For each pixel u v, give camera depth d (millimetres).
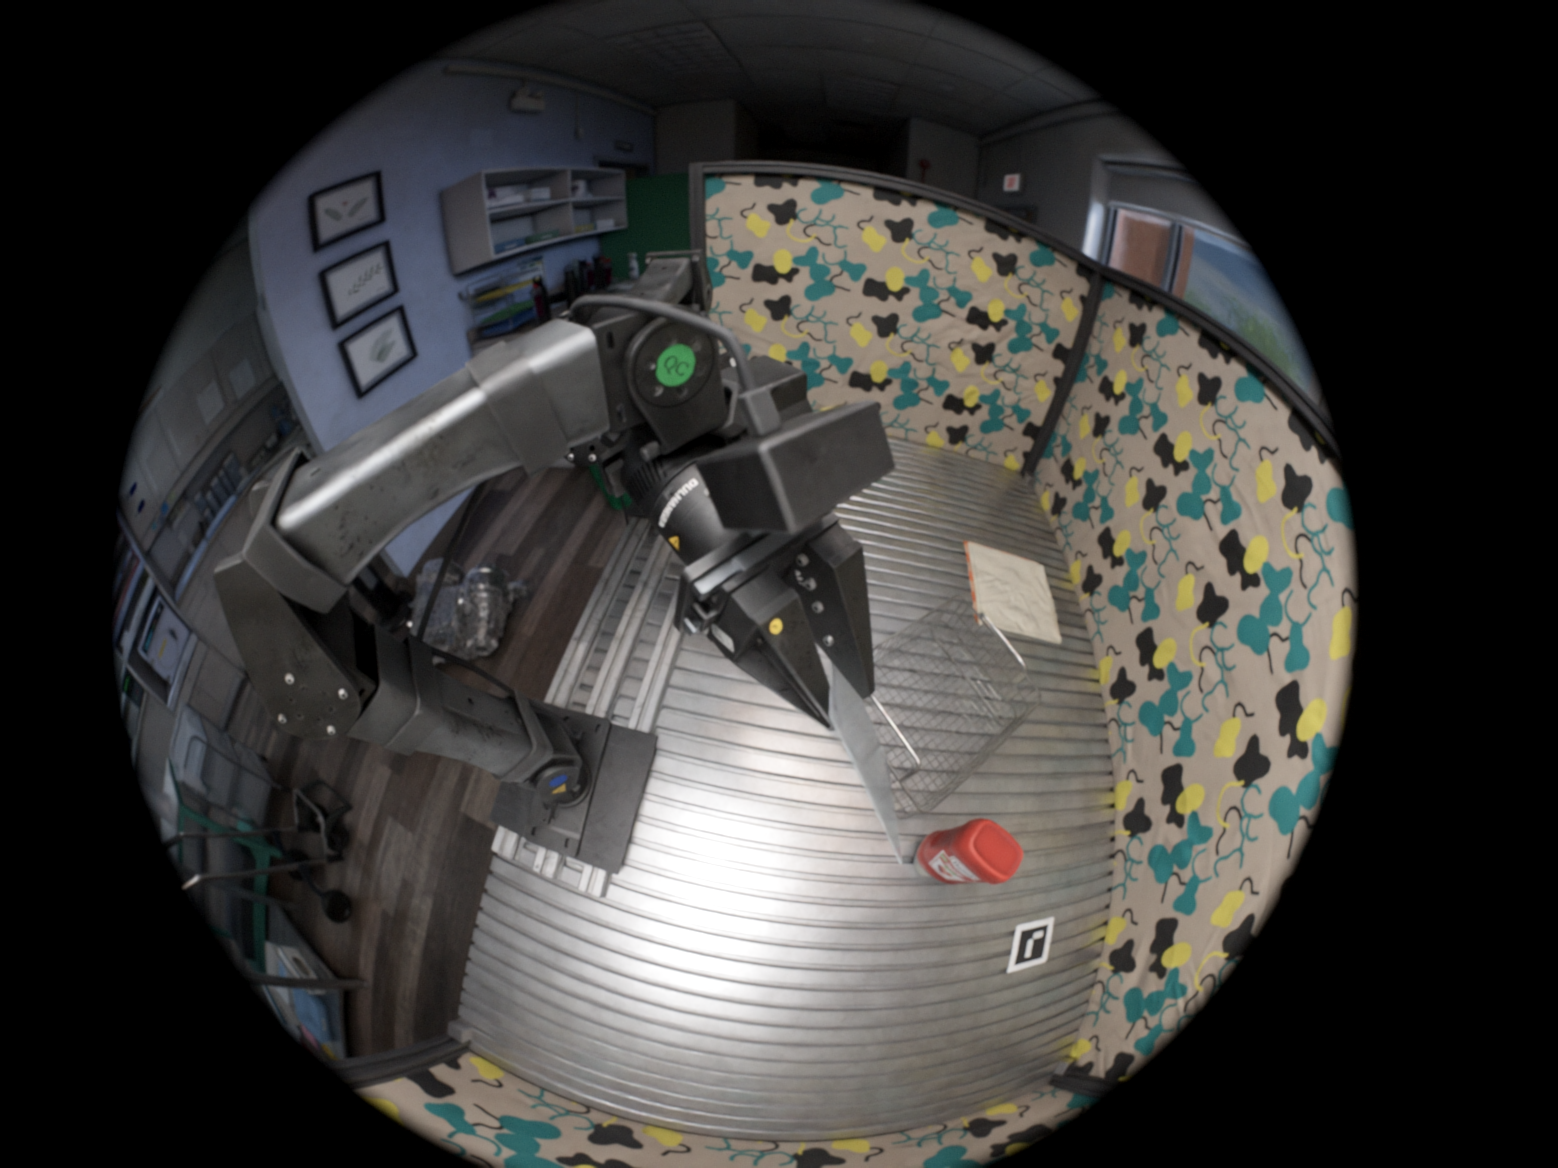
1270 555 142
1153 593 425
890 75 722
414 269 995
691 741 524
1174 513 367
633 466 228
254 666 80
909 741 517
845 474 142
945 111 1044
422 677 202
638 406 171
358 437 113
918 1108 137
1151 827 288
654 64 784
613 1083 200
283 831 640
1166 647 375
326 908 562
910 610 653
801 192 532
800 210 571
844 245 620
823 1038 262
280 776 953
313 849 803
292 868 504
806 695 227
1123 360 440
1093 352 541
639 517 743
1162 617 395
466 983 265
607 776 456
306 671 108
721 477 148
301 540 89
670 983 320
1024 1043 171
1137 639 457
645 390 163
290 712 105
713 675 591
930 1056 210
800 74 989
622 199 1915
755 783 490
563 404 146
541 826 401
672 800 481
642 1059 237
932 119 1310
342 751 1150
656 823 465
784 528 136
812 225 596
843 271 674
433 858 975
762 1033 273
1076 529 695
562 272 2106
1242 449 174
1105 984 173
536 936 348
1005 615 643
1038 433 824
